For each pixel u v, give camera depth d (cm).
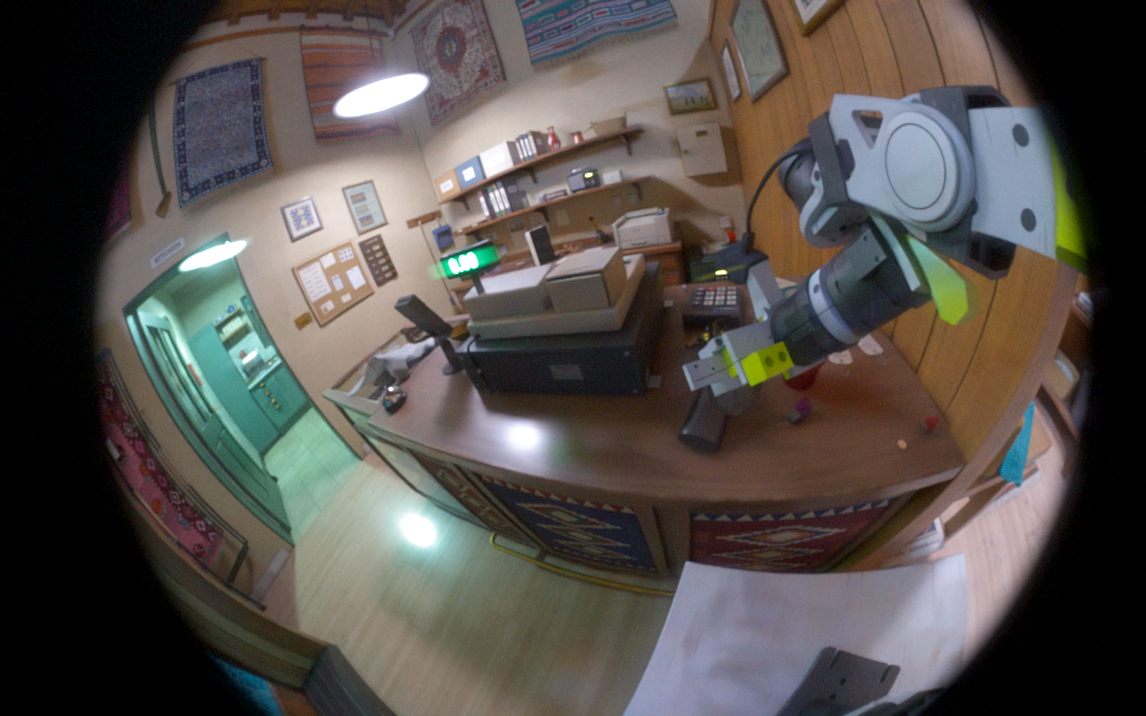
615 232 193.4
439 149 236.0
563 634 69.0
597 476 38.0
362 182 182.8
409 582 90.4
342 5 81.7
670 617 22.8
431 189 261.5
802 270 93.6
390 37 152.2
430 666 52.6
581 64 164.0
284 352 129.2
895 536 25.9
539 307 53.6
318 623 54.1
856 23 16.0
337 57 113.6
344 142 157.8
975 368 15.2
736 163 176.3
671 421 43.2
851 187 9.0
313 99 112.2
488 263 51.5
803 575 21.0
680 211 211.7
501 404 58.5
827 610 15.6
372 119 173.2
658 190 207.9
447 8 137.3
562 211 241.5
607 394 52.2
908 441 22.7
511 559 101.5
